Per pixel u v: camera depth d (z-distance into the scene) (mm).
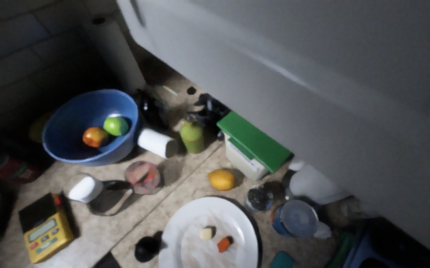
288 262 455
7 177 502
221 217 505
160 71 835
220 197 543
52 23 555
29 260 460
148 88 761
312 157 104
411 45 52
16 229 496
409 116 62
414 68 55
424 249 476
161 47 146
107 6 632
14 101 602
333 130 81
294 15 68
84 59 679
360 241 483
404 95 61
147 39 154
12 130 648
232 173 582
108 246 476
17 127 654
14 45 524
